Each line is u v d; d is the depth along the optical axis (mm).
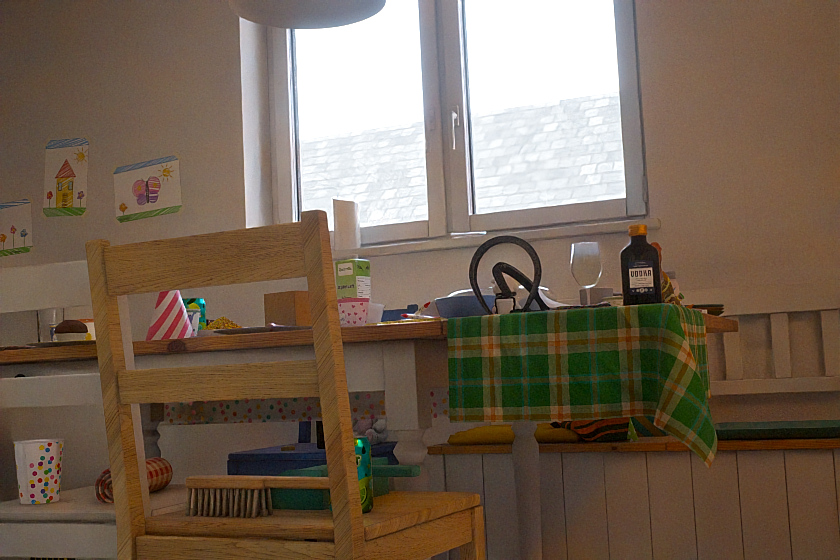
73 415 3898
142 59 3879
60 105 4024
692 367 1631
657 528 2610
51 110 4041
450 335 1822
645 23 3125
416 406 1920
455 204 3499
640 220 3052
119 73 3918
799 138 2927
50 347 2191
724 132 3011
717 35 3037
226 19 3738
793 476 2490
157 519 1594
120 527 1564
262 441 3562
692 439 1590
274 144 3828
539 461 2743
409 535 1527
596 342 1716
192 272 1478
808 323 2885
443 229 3511
